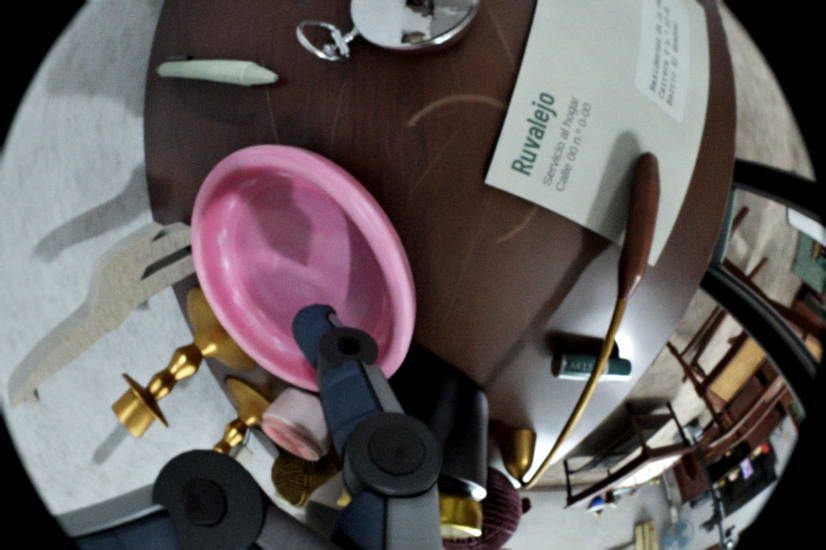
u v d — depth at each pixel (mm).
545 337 106
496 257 95
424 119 77
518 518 121
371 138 84
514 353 115
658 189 52
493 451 166
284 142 92
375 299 107
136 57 60
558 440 93
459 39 59
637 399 968
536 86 60
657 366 840
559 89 58
